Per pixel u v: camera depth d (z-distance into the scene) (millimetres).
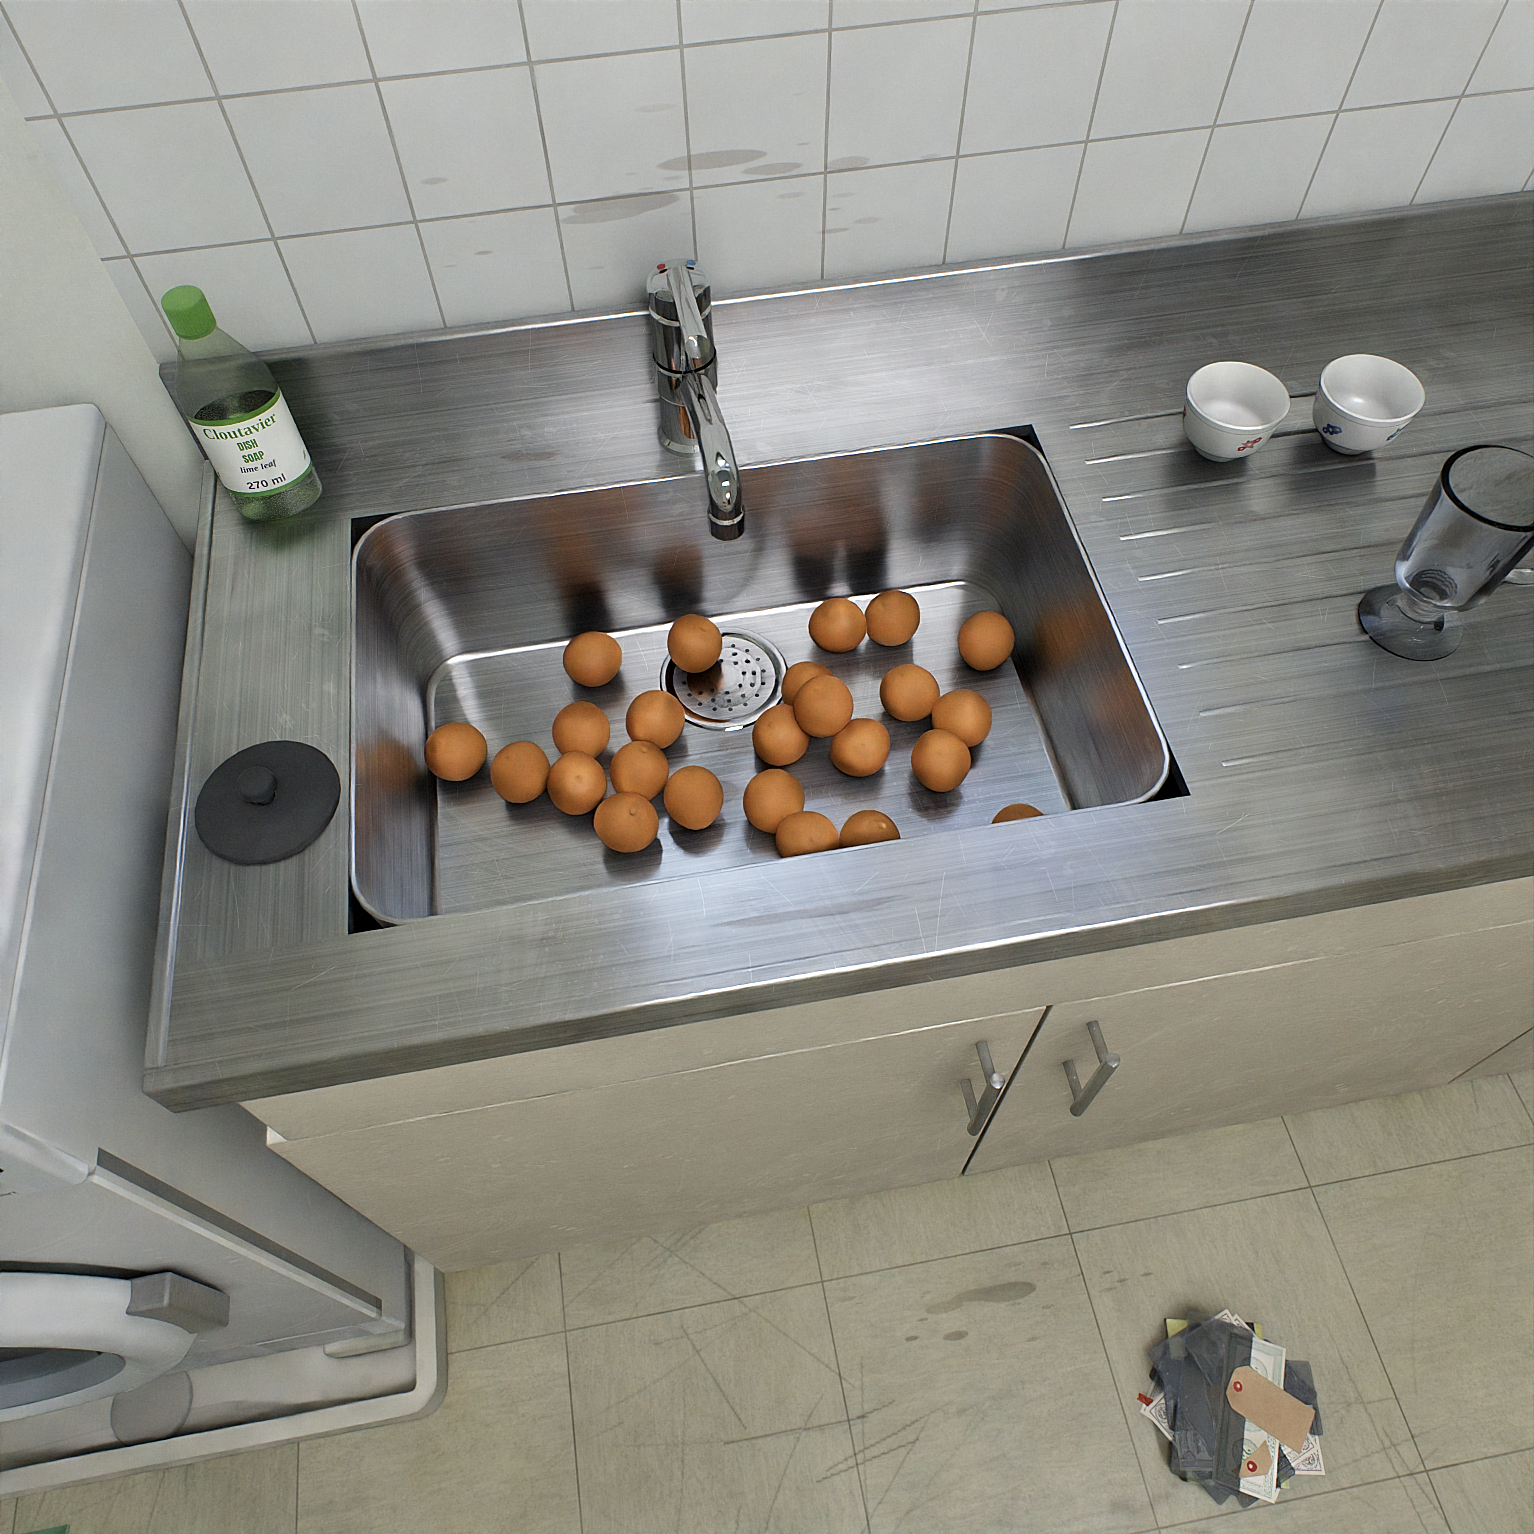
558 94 802
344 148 807
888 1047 942
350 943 757
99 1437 1320
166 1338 949
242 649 884
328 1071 727
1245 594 895
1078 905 763
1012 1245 1427
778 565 1070
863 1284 1407
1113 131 895
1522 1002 1171
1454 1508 1279
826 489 1009
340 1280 1131
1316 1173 1465
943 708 999
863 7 789
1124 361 1035
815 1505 1290
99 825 798
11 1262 868
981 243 957
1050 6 810
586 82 799
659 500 987
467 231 872
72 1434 1322
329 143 803
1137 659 865
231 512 958
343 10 737
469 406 988
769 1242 1433
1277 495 948
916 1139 1206
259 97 771
